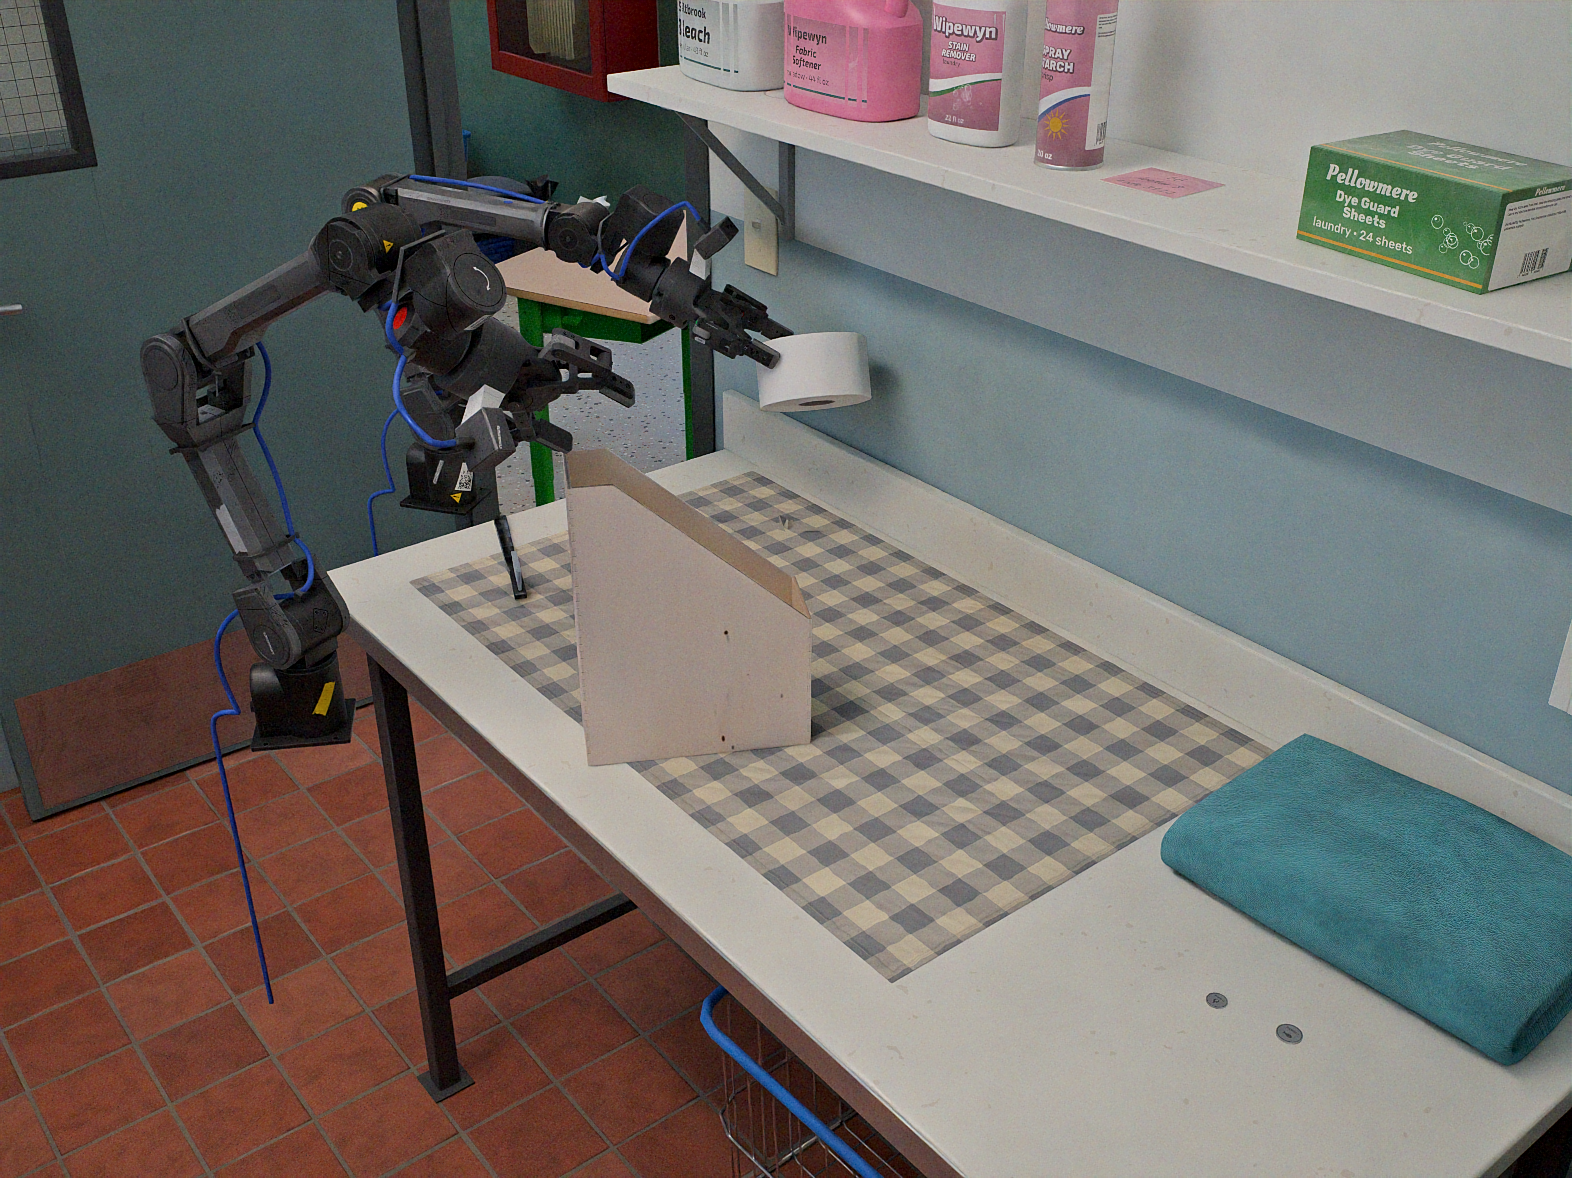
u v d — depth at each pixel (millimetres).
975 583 1910
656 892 1401
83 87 2449
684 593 1491
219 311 1396
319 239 1284
